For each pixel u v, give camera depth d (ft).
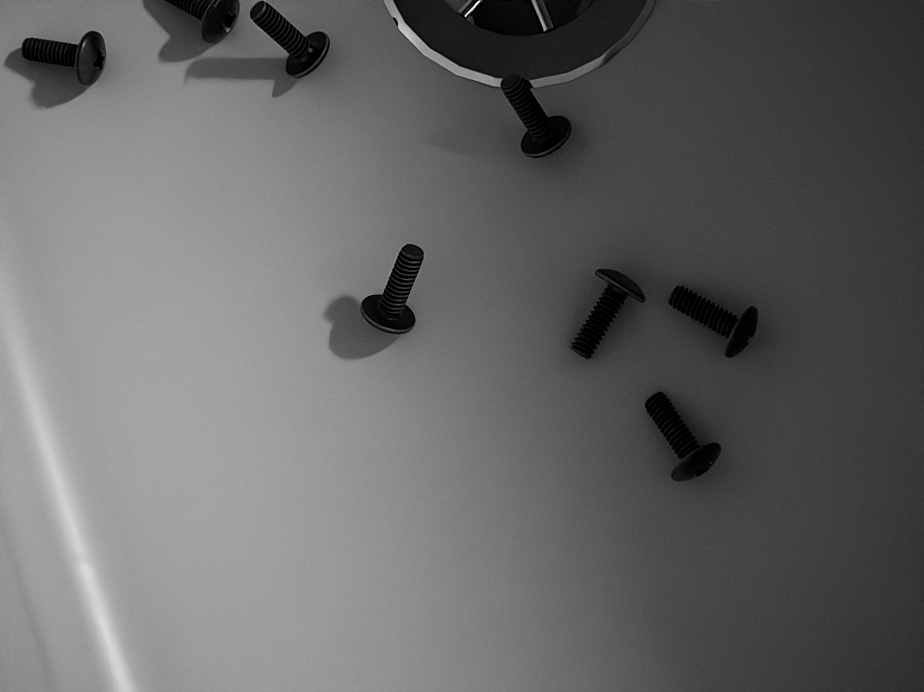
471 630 1.392
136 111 1.483
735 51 1.498
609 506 1.414
